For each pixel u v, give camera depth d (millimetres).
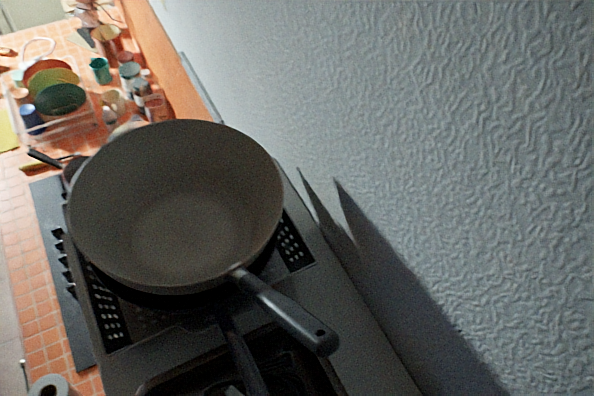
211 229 832
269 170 810
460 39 403
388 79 521
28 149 1920
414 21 448
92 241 748
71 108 2156
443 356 640
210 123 840
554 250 393
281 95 840
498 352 520
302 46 689
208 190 879
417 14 440
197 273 782
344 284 847
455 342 597
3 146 2107
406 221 599
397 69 500
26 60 2426
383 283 733
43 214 1910
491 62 381
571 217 365
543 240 400
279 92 844
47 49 2476
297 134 838
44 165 2042
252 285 636
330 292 838
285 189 959
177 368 720
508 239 439
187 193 872
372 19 508
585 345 400
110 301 800
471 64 402
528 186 393
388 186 608
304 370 760
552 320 425
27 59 2431
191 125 844
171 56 1648
